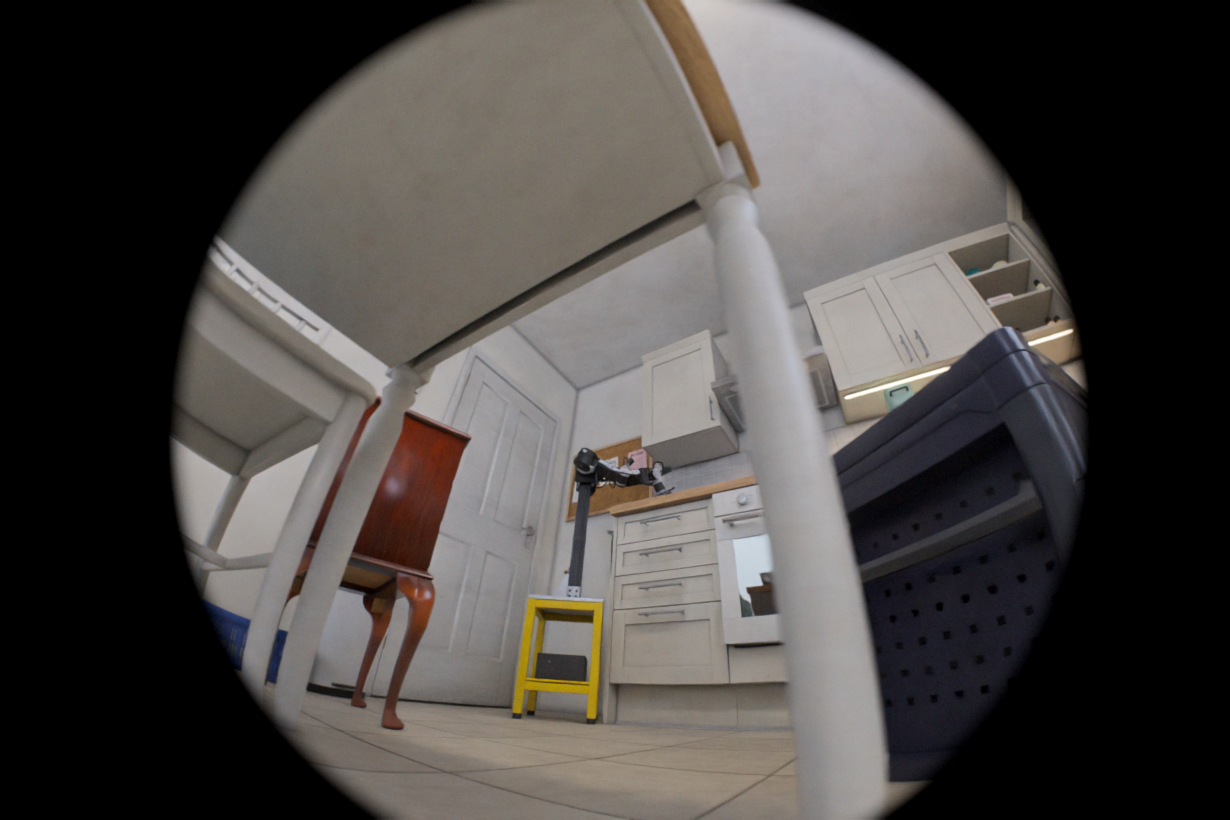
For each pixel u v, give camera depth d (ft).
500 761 1.736
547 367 10.941
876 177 6.658
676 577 5.328
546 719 4.936
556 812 1.012
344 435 1.625
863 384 6.220
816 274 8.481
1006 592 1.155
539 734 3.098
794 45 5.076
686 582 5.246
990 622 1.180
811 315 7.536
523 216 1.626
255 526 4.366
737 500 5.214
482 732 2.834
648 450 8.074
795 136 6.247
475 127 1.333
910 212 7.117
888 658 1.539
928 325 6.089
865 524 1.840
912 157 6.254
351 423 1.669
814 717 0.561
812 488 0.748
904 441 1.550
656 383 8.773
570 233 1.688
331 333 5.897
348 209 1.575
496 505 8.068
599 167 1.457
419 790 1.031
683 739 3.225
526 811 0.992
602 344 10.458
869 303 6.918
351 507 1.903
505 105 1.274
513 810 0.987
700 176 1.471
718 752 2.416
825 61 5.204
